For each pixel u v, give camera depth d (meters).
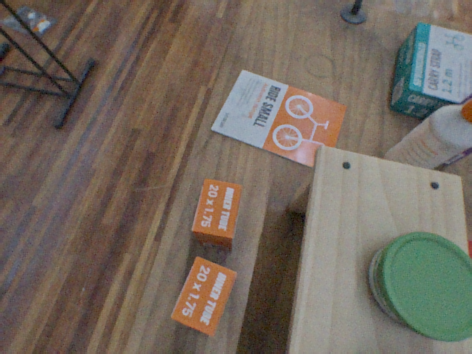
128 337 0.342
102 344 0.864
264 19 0.571
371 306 0.220
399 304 0.189
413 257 0.203
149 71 1.291
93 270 0.946
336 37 0.560
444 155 0.340
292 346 0.208
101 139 1.142
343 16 0.579
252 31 0.556
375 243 0.240
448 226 0.249
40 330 0.872
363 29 0.573
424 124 0.346
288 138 0.458
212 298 0.258
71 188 1.055
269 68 0.520
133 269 0.954
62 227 0.997
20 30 1.352
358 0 0.553
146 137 1.155
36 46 1.318
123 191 1.060
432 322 0.187
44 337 0.865
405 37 0.569
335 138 0.462
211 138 0.456
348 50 0.548
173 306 0.357
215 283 0.263
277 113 0.476
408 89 0.442
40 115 1.173
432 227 0.248
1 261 0.945
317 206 0.250
